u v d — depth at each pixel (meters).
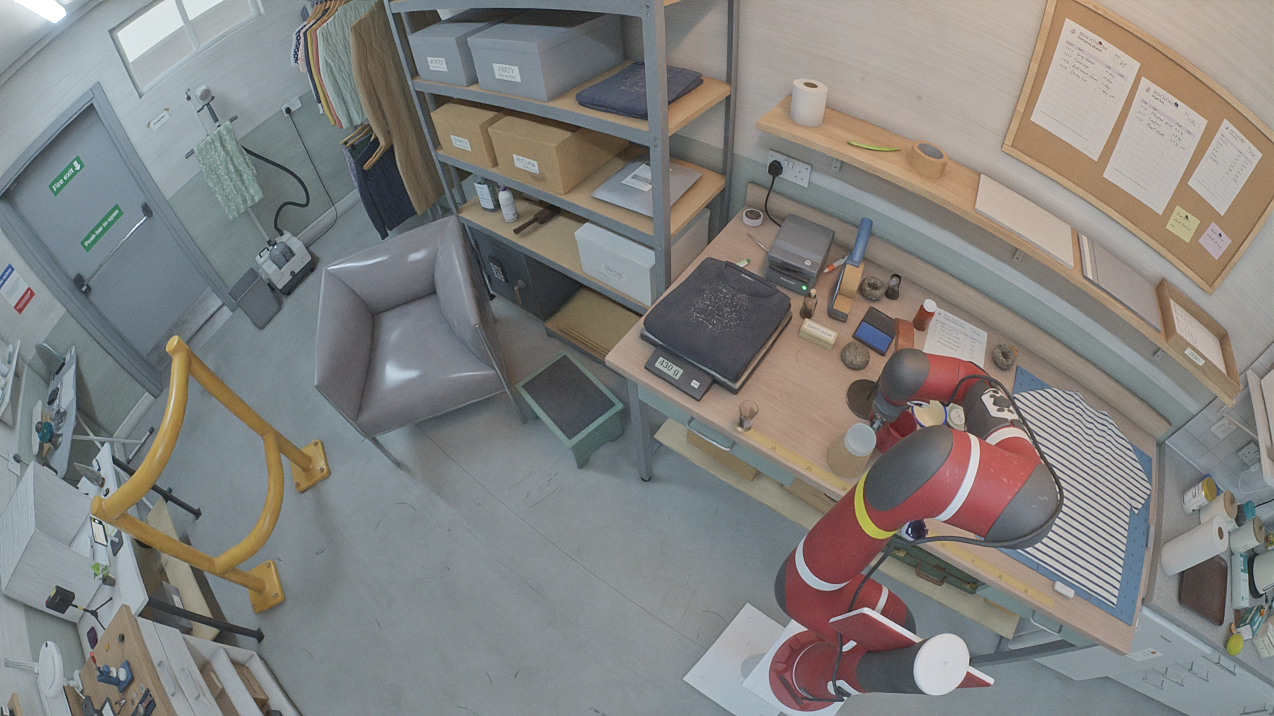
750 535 1.853
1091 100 0.640
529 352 2.468
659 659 1.586
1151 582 0.687
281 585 1.751
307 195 2.893
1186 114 0.446
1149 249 0.720
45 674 0.362
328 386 1.597
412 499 2.028
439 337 1.931
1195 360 0.587
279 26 2.157
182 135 1.976
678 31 1.308
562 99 1.327
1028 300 1.132
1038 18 0.619
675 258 1.732
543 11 1.391
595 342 2.300
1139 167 0.629
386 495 2.042
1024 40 0.684
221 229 2.559
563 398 1.983
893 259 1.394
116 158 1.700
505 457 2.136
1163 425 0.884
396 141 1.931
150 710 0.631
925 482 0.432
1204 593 0.562
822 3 0.974
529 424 2.228
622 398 2.277
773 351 1.285
